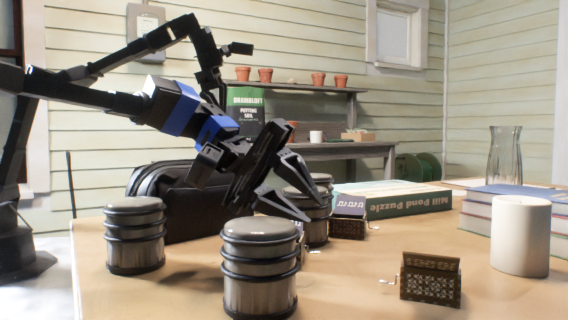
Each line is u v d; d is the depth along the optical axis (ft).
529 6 9.952
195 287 1.542
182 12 8.009
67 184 7.107
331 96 9.999
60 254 2.956
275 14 9.075
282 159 1.606
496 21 10.705
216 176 2.323
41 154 6.835
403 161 10.469
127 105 1.545
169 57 7.906
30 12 6.644
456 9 11.821
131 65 7.563
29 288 2.325
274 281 1.239
